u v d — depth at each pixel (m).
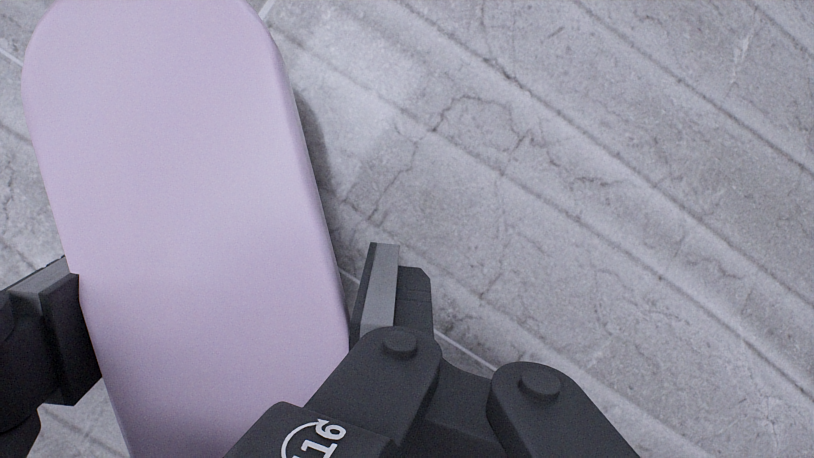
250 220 0.079
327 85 0.114
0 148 0.109
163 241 0.078
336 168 0.116
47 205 0.110
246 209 0.079
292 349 0.081
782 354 0.129
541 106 0.119
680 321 0.126
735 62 0.123
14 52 0.108
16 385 0.067
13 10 0.107
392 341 0.063
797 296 0.128
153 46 0.076
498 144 0.119
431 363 0.062
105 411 0.114
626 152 0.122
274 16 0.112
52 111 0.075
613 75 0.120
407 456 0.062
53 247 0.111
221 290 0.079
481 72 0.117
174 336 0.079
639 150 0.122
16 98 0.109
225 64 0.077
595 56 0.120
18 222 0.110
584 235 0.122
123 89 0.076
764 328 0.128
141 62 0.076
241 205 0.079
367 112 0.116
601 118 0.121
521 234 0.121
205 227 0.078
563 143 0.120
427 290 0.092
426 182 0.118
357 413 0.052
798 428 0.131
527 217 0.121
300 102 0.114
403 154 0.117
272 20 0.112
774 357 0.129
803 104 0.125
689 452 0.128
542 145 0.120
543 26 0.118
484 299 0.121
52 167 0.076
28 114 0.075
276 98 0.078
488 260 0.120
